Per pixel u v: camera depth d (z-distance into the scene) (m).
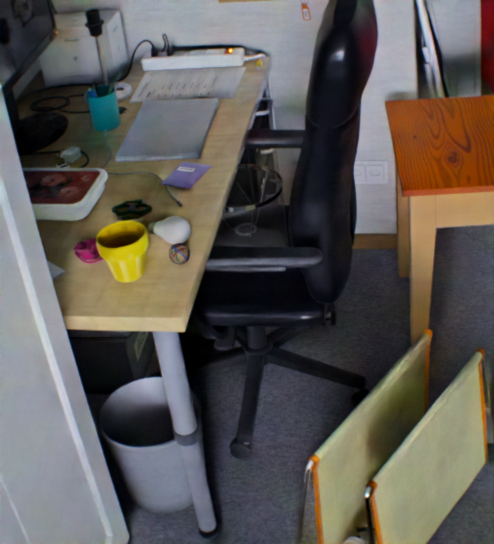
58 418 1.806
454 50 3.402
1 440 1.535
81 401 1.910
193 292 1.880
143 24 2.837
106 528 2.062
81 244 2.029
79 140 2.460
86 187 2.159
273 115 2.912
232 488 2.401
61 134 2.491
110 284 1.909
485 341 2.754
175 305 1.828
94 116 2.462
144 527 2.321
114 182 2.251
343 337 2.842
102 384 2.723
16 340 1.619
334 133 1.980
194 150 2.301
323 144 2.003
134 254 1.854
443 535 2.198
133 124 2.460
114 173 2.278
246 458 2.482
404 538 2.000
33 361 1.691
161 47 2.876
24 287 1.653
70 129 2.522
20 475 1.606
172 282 1.891
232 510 2.340
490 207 2.384
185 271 1.917
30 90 2.785
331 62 1.874
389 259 3.141
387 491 1.886
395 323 2.869
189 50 2.869
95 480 1.985
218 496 2.383
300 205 2.126
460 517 2.236
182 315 1.801
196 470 2.119
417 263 2.483
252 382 2.550
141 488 2.290
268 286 2.320
